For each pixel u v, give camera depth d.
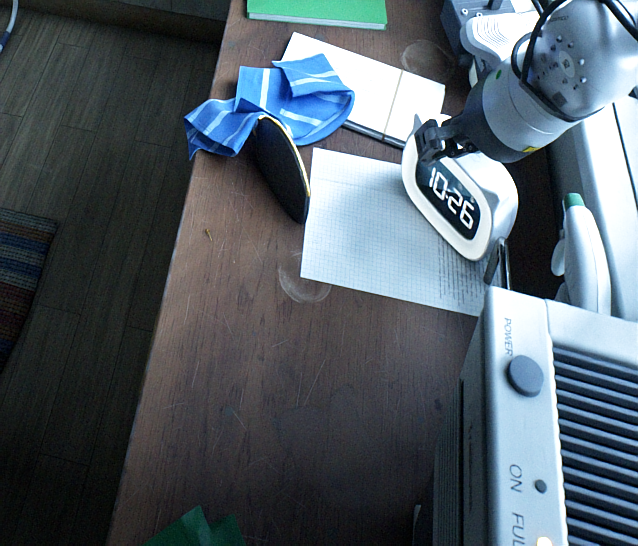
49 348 1.801
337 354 0.851
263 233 0.952
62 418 1.696
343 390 0.825
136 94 2.338
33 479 1.612
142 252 1.977
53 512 1.571
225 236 0.947
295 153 0.934
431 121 0.833
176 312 0.879
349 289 0.904
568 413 0.508
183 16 2.471
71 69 2.400
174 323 0.870
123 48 2.468
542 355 0.531
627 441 0.495
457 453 0.558
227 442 0.786
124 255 1.970
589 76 0.597
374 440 0.791
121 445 1.662
